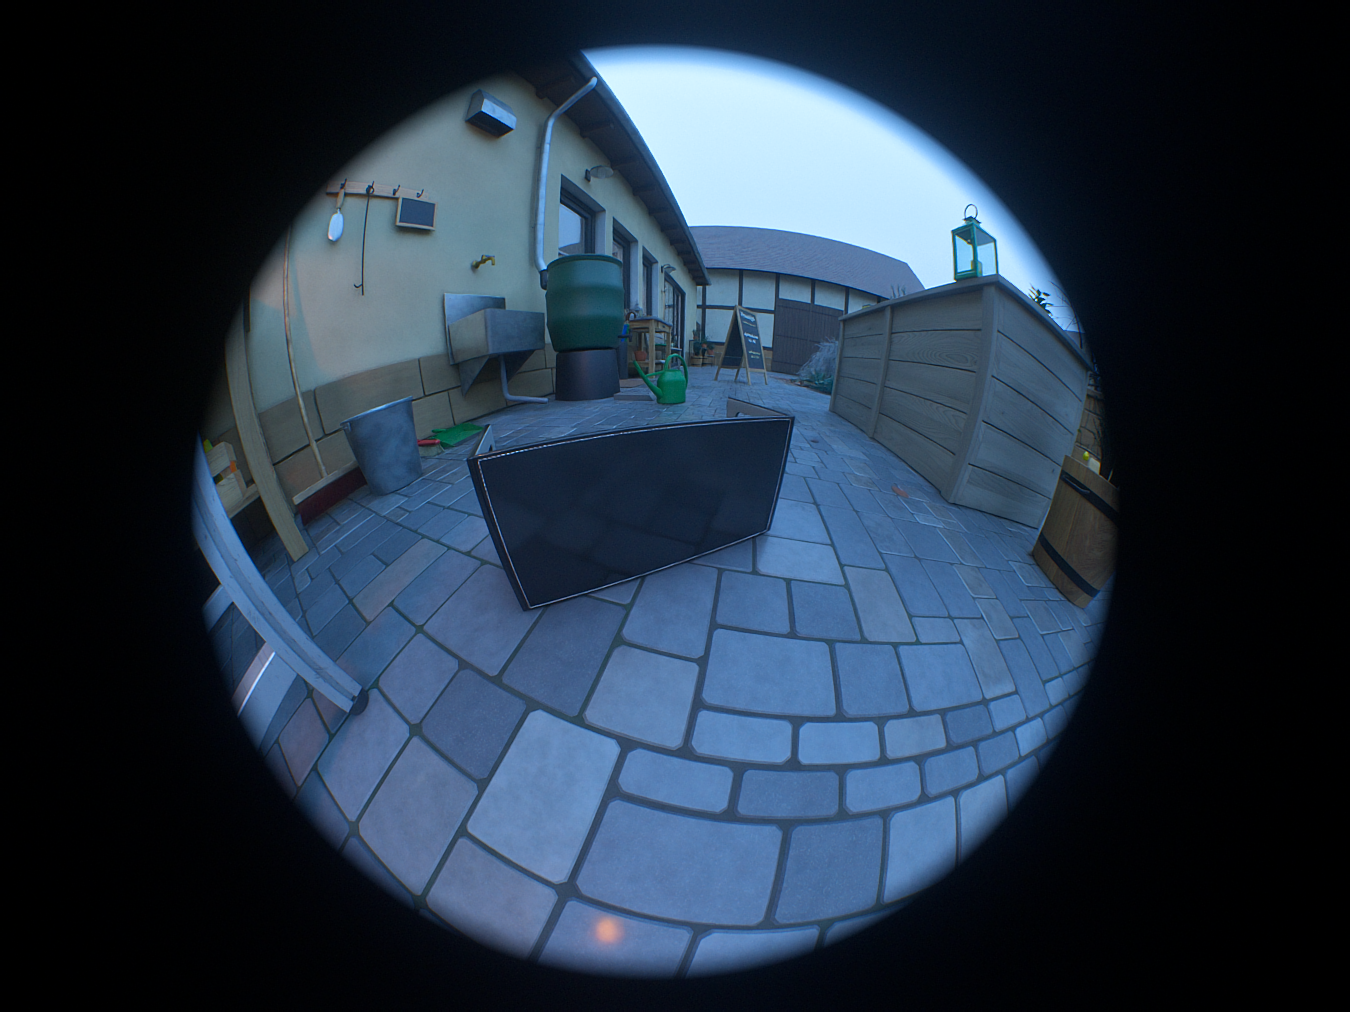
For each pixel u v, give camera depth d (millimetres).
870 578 363
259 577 66
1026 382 278
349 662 193
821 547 437
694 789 158
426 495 606
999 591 269
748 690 240
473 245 965
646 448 287
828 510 545
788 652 274
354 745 111
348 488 579
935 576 342
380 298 630
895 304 784
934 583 330
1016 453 396
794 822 118
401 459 625
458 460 839
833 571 384
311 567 314
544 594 320
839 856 75
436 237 719
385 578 338
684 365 1589
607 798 151
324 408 559
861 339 1257
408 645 247
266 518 350
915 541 437
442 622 289
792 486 644
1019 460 397
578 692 239
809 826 110
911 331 739
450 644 264
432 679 218
